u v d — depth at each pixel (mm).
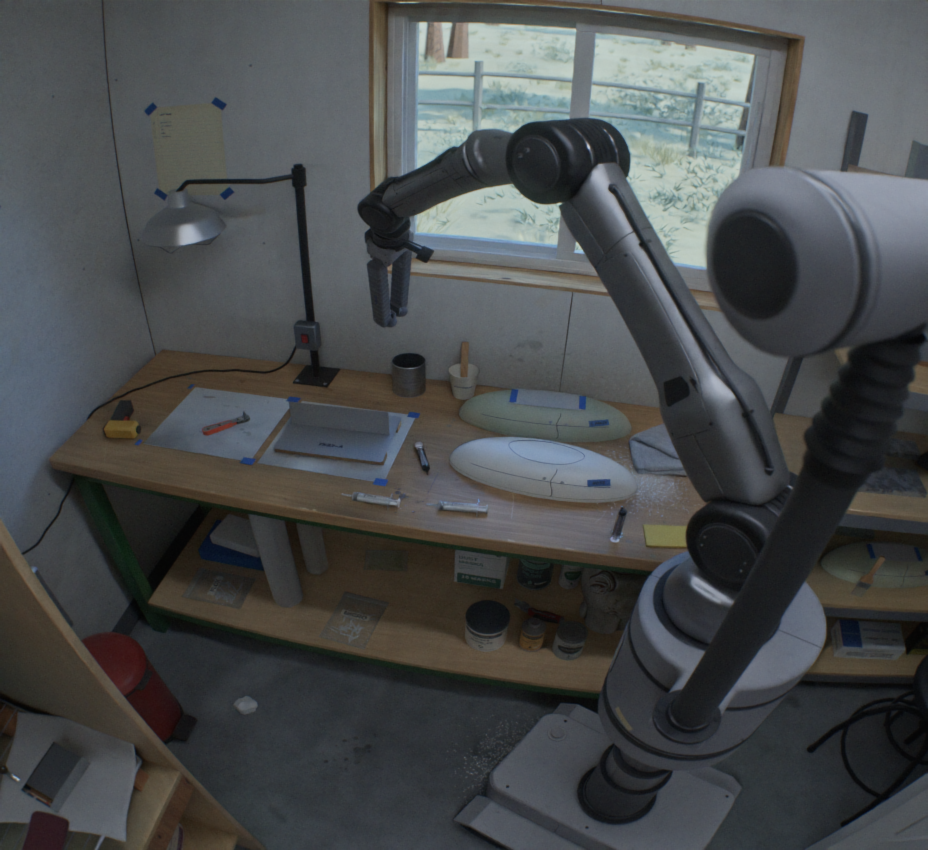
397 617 1992
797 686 1966
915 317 381
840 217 330
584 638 1832
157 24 1356
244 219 1698
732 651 648
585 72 1400
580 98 1445
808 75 1199
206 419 1717
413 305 1781
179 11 1329
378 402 1805
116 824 862
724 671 671
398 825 1588
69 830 830
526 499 1509
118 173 1670
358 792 1671
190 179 1641
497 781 1504
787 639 890
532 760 1557
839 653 1889
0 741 1019
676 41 1304
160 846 954
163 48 1400
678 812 1411
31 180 1331
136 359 1958
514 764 1547
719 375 775
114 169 1632
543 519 1457
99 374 1786
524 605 2030
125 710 875
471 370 1830
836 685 1954
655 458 1614
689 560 937
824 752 1740
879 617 1653
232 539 2111
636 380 1799
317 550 2044
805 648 874
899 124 1210
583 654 1891
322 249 1719
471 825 1486
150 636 2075
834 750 1741
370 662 1898
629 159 811
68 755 924
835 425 460
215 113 1507
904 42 1080
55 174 1408
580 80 1415
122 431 1616
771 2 1111
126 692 1524
